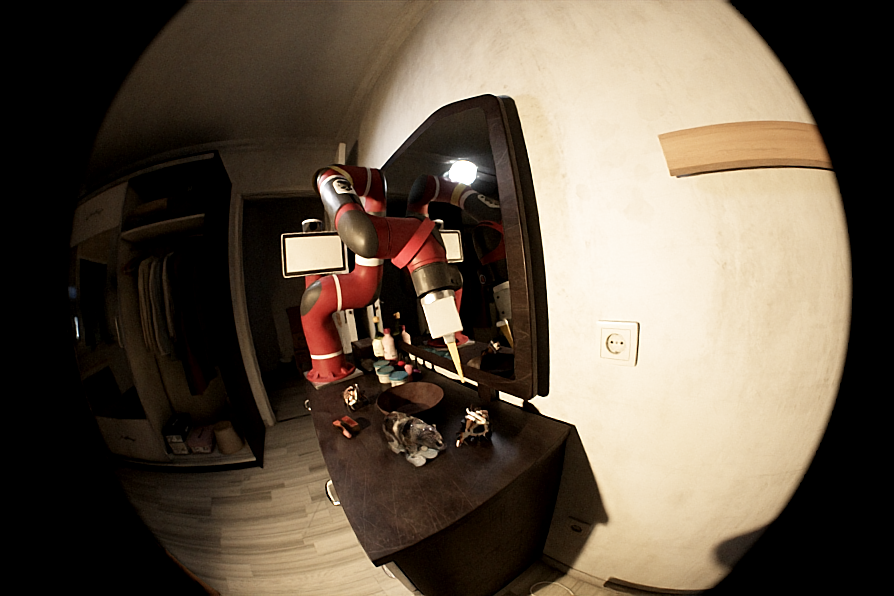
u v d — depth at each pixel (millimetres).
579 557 371
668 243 281
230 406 1274
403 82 863
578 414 437
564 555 419
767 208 121
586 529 370
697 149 181
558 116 387
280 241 2862
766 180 109
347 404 581
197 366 919
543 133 424
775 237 117
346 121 1584
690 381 253
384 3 574
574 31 278
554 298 471
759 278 152
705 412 220
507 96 470
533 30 349
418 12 663
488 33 451
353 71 1065
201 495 448
